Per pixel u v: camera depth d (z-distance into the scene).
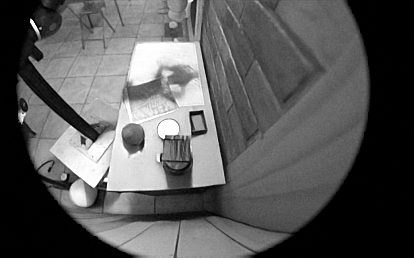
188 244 0.232
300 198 0.178
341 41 0.127
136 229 0.402
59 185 0.991
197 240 0.256
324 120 0.151
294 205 0.188
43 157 1.179
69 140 0.857
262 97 0.284
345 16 0.117
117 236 0.289
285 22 0.208
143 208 1.051
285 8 0.204
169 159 0.376
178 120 0.603
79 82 1.733
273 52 0.242
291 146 0.205
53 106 0.569
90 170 0.778
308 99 0.174
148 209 1.050
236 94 0.412
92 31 2.390
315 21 0.156
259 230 0.262
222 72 0.532
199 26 1.909
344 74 0.126
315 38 0.159
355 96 0.115
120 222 0.549
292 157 0.202
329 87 0.145
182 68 0.779
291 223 0.186
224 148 0.546
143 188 0.453
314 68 0.168
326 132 0.148
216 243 0.223
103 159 0.821
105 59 1.991
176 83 0.717
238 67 0.393
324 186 0.143
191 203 1.094
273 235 0.204
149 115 0.604
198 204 1.092
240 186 0.392
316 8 0.152
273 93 0.254
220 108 0.579
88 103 1.569
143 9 2.905
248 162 0.346
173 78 0.735
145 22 2.602
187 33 2.454
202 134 0.574
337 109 0.135
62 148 0.831
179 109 0.634
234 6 0.397
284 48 0.214
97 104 1.036
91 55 2.031
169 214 0.897
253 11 0.297
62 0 0.420
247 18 0.325
